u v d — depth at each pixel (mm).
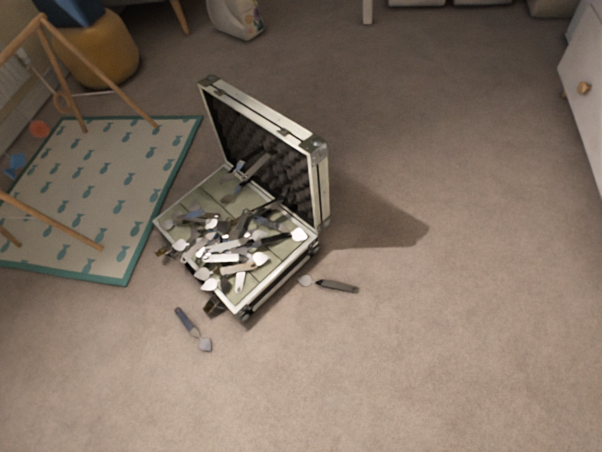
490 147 1206
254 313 1004
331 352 918
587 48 1046
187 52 1822
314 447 804
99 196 1333
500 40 1525
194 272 1008
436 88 1404
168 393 914
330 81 1516
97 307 1082
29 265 1202
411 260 1025
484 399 807
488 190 1114
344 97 1446
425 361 873
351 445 796
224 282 952
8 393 968
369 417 823
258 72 1626
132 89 1710
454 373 847
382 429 805
